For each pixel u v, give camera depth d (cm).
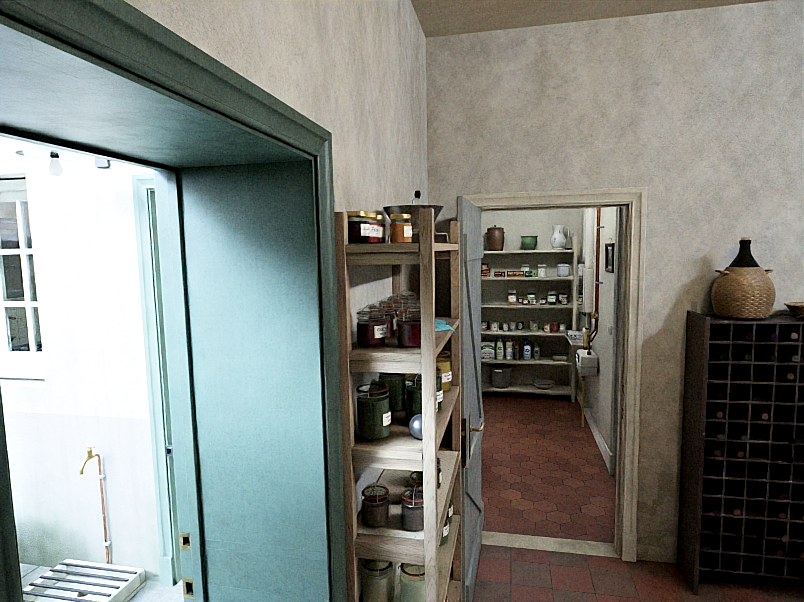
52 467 297.1
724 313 258.8
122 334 277.3
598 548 313.9
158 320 271.8
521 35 284.1
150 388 274.8
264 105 98.6
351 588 151.8
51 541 303.3
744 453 260.0
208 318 138.4
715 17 263.8
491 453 461.8
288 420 136.8
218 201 134.1
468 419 245.0
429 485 143.2
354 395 162.5
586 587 278.3
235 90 88.6
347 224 143.0
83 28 57.9
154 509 285.4
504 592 275.6
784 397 259.9
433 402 140.4
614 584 280.4
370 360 143.5
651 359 288.4
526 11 264.3
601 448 456.8
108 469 289.0
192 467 143.2
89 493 293.6
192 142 104.5
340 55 148.0
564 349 633.0
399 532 153.8
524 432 512.4
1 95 71.7
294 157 123.4
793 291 270.0
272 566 142.7
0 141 280.2
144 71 67.3
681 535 289.2
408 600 155.3
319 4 131.7
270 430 138.2
